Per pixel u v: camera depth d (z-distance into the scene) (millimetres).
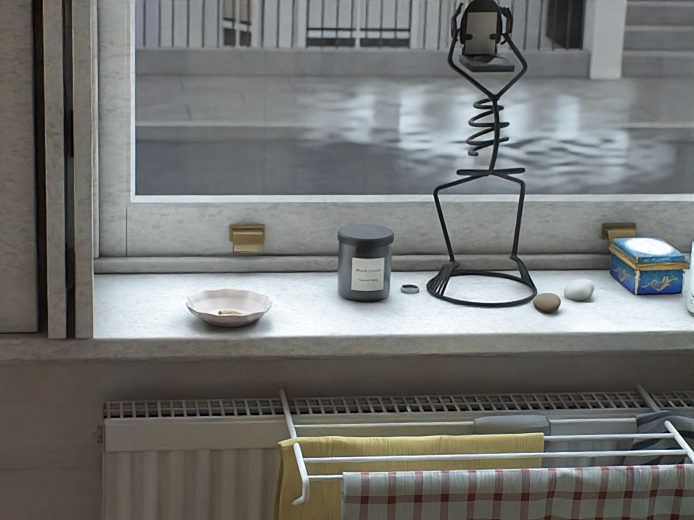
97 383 2325
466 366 2390
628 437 2225
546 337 2290
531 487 2103
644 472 2125
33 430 2332
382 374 2376
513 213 2545
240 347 2237
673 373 2434
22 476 2348
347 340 2254
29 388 2315
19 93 2128
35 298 2204
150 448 2250
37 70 2196
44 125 2217
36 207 2180
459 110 2508
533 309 2377
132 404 2286
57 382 2317
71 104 2357
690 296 2363
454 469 2193
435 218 2531
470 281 2489
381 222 2522
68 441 2343
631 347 2311
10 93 2127
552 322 2327
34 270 2193
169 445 2252
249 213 2491
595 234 2571
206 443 2258
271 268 2499
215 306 2320
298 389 2366
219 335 2234
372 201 2515
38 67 2195
